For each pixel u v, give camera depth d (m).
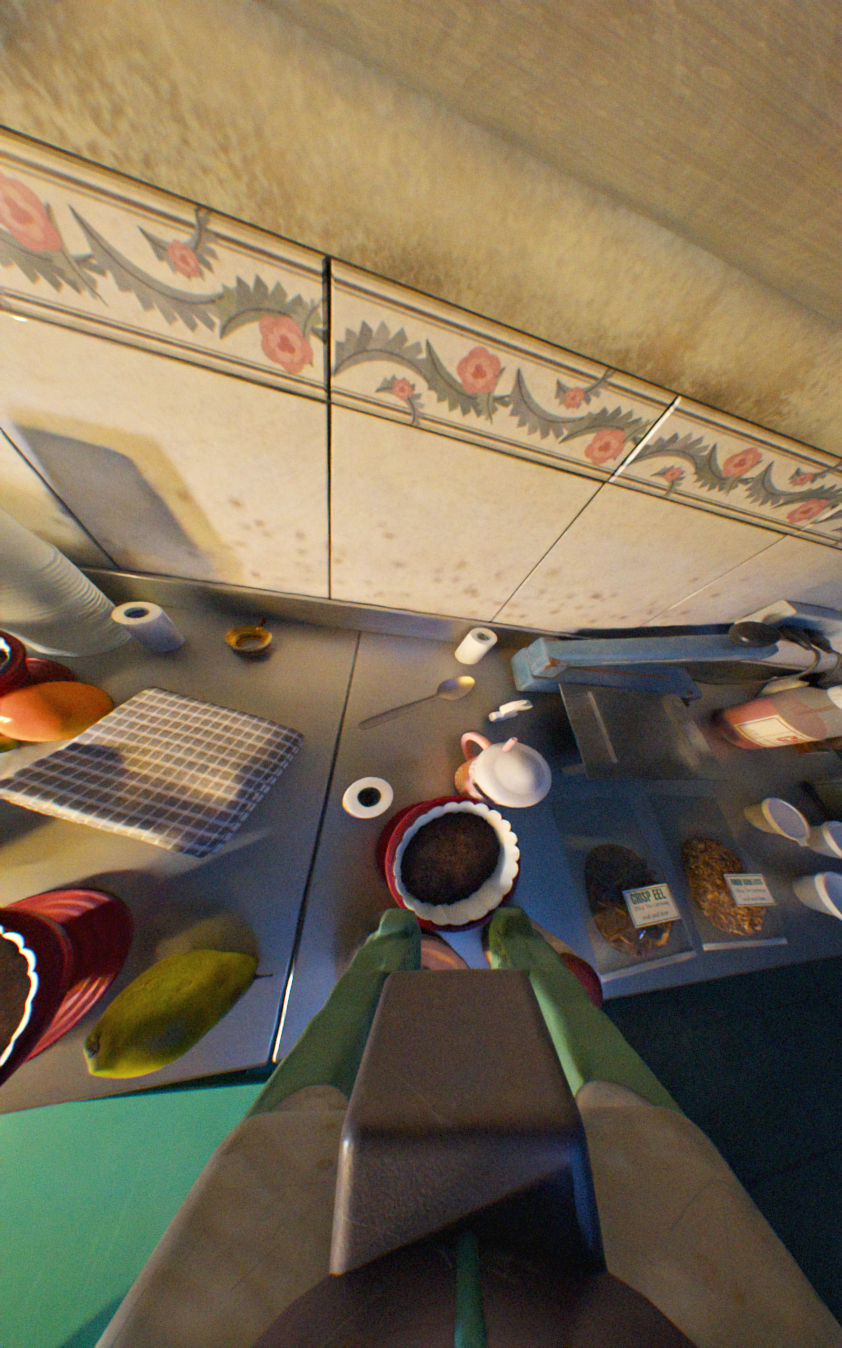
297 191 0.161
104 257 0.177
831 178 0.094
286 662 0.448
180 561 0.391
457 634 0.536
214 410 0.247
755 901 0.370
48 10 0.124
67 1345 0.201
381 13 0.101
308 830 0.330
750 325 0.208
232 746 0.304
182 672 0.401
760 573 0.427
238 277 0.185
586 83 0.096
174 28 0.127
